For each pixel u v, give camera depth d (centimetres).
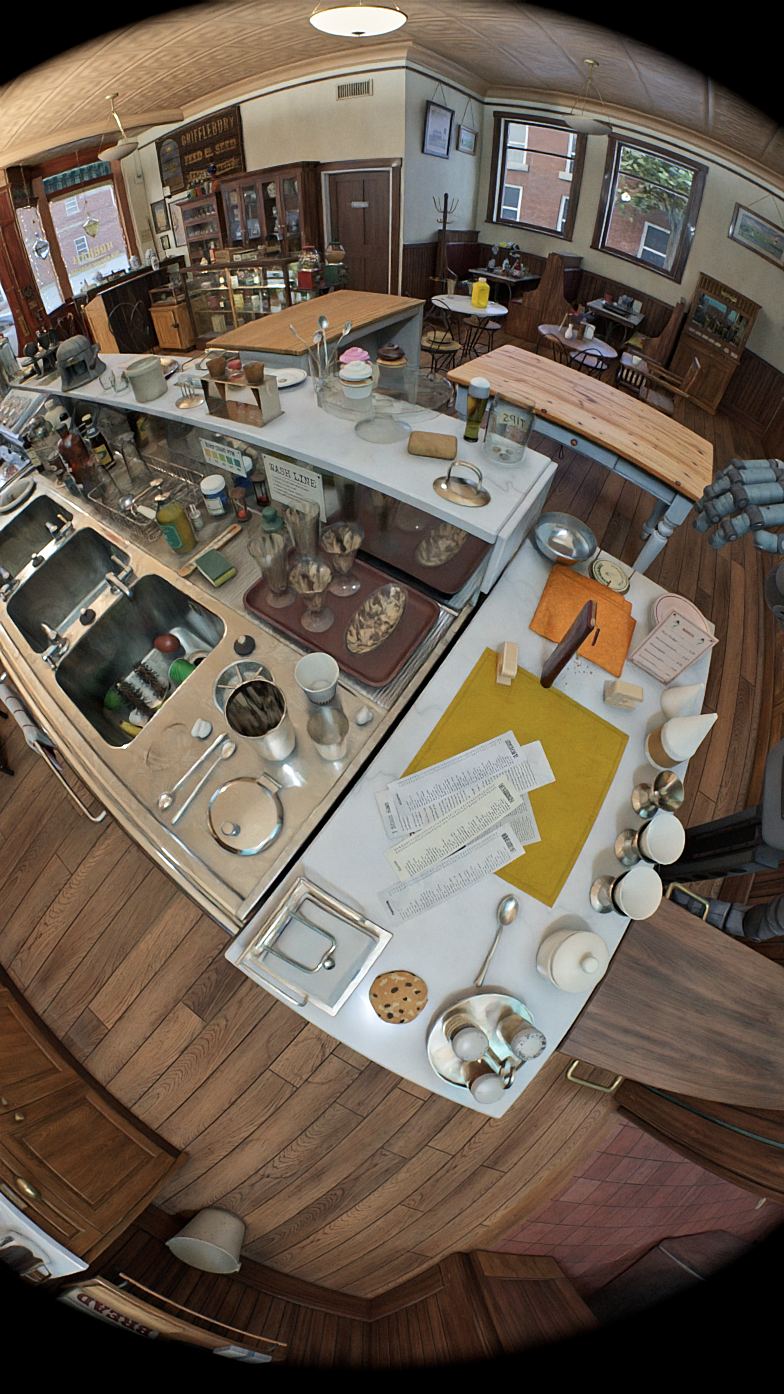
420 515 77.3
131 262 361.7
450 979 50.8
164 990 118.2
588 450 150.4
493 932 53.7
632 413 153.6
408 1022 47.1
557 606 78.7
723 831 74.1
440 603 94.4
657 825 52.4
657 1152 67.5
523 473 75.5
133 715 106.8
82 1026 106.0
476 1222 63.1
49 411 119.5
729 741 158.0
